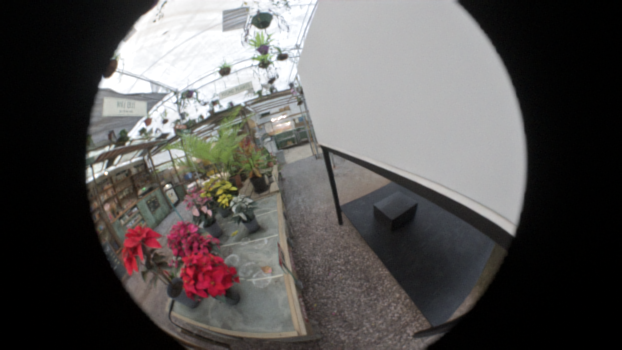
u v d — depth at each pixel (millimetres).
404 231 722
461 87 82
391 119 281
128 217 900
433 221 648
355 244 1024
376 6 124
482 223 68
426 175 216
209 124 5211
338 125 611
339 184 2204
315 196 2058
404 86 202
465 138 106
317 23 365
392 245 667
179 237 408
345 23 245
